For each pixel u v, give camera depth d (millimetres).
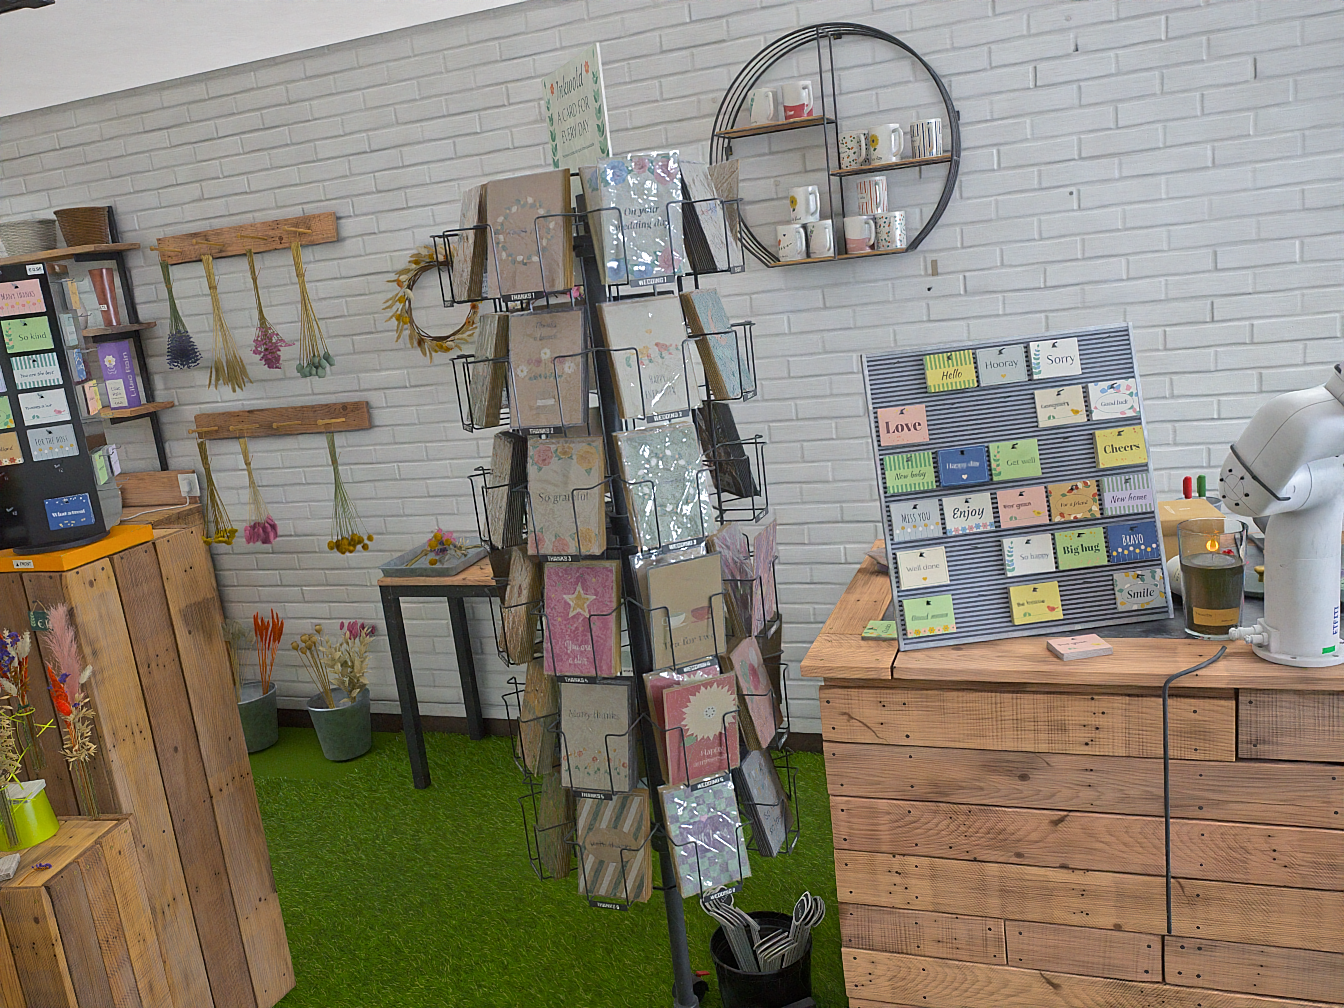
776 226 3145
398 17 3254
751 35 3043
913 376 1818
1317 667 1556
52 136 3963
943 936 1853
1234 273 2774
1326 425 1413
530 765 1852
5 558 2103
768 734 1852
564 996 2472
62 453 2045
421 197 3510
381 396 3743
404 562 3518
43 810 2032
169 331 3993
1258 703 1592
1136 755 1668
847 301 3123
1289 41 2618
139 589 2208
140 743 2198
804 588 3379
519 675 3823
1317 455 1434
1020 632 1797
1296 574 1551
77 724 1961
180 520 4020
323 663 4116
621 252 1563
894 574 1801
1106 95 2777
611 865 1802
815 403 3227
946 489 1810
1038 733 1713
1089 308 2911
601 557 2076
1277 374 2793
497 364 1695
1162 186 2783
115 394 3903
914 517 1796
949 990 1873
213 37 3230
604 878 1807
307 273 3726
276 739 4067
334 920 2883
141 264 3962
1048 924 1785
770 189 3123
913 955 1886
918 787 1807
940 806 1799
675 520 1668
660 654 1688
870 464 3214
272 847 3295
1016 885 1787
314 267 3711
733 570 1802
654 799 1981
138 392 3967
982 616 1799
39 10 2752
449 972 2587
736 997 2236
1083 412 1810
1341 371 1425
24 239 3874
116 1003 2004
